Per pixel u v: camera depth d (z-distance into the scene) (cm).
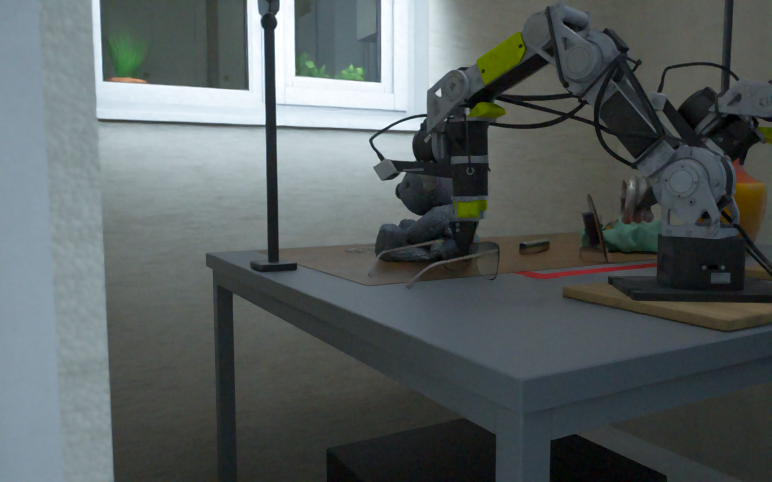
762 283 77.4
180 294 152.7
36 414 27.7
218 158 154.2
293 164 163.0
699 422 191.4
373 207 174.5
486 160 96.4
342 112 176.6
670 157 74.2
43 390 27.7
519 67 89.2
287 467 169.1
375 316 69.5
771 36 167.3
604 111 79.8
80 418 28.5
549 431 51.1
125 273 146.7
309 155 164.8
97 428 28.9
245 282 106.8
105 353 28.8
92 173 27.9
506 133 193.1
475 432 117.4
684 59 190.3
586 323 66.1
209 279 155.6
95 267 28.3
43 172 27.0
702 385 60.4
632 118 77.5
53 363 27.8
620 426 218.5
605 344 57.7
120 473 149.8
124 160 144.6
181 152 150.1
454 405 57.3
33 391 27.6
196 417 156.9
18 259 26.9
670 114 104.5
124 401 148.9
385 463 104.7
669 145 75.0
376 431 180.8
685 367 57.3
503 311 72.1
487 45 187.3
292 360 167.3
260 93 166.6
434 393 60.1
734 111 99.1
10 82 26.2
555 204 204.3
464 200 90.7
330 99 173.0
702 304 69.2
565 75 83.4
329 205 168.5
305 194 165.1
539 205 201.3
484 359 53.0
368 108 178.5
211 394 158.2
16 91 26.3
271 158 103.8
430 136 99.9
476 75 92.6
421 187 113.4
